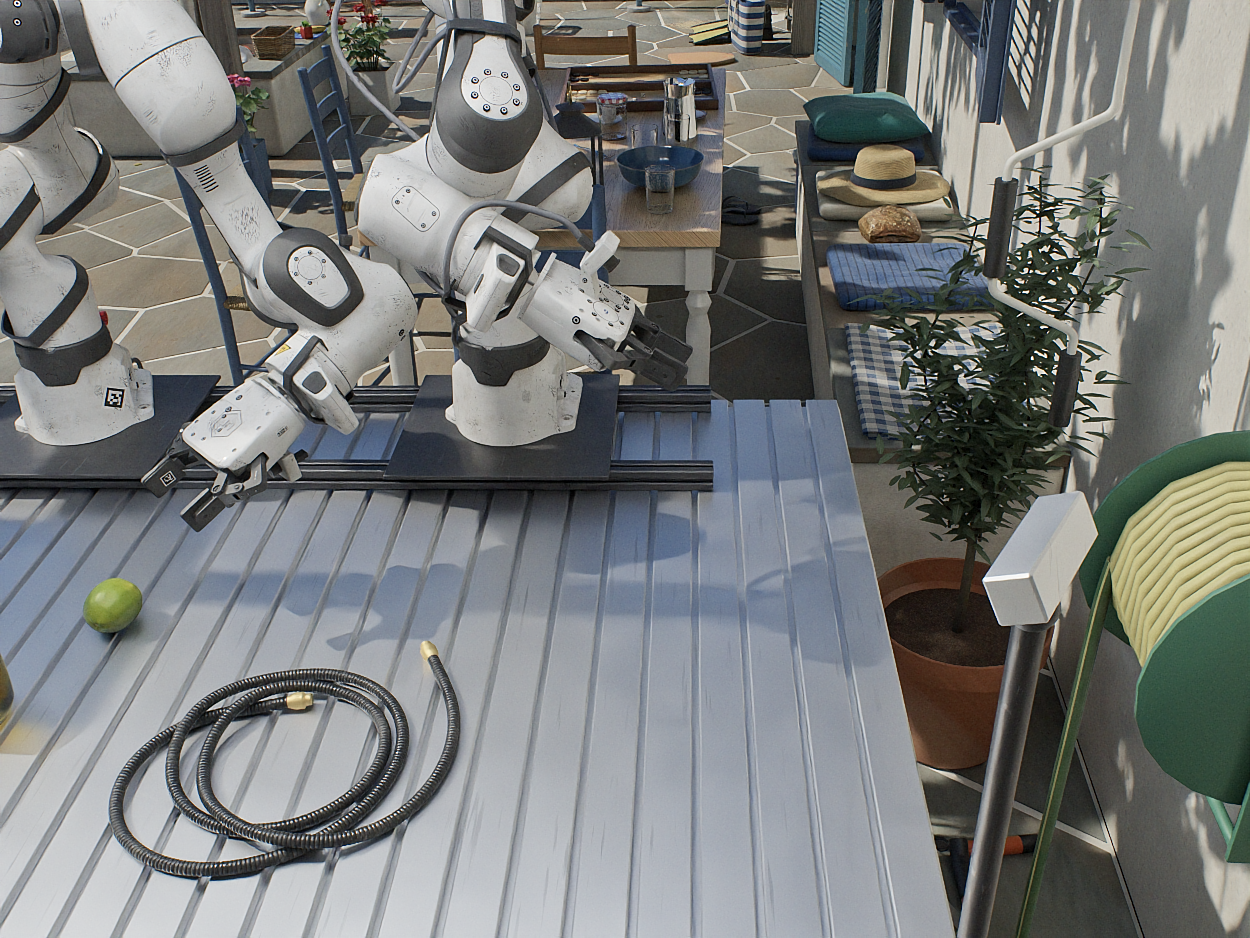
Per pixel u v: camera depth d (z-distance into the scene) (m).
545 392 1.625
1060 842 2.174
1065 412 1.709
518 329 1.567
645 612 1.390
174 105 1.259
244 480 1.321
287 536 1.524
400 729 1.200
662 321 4.169
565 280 1.199
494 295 1.132
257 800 1.141
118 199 5.487
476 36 1.145
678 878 1.049
